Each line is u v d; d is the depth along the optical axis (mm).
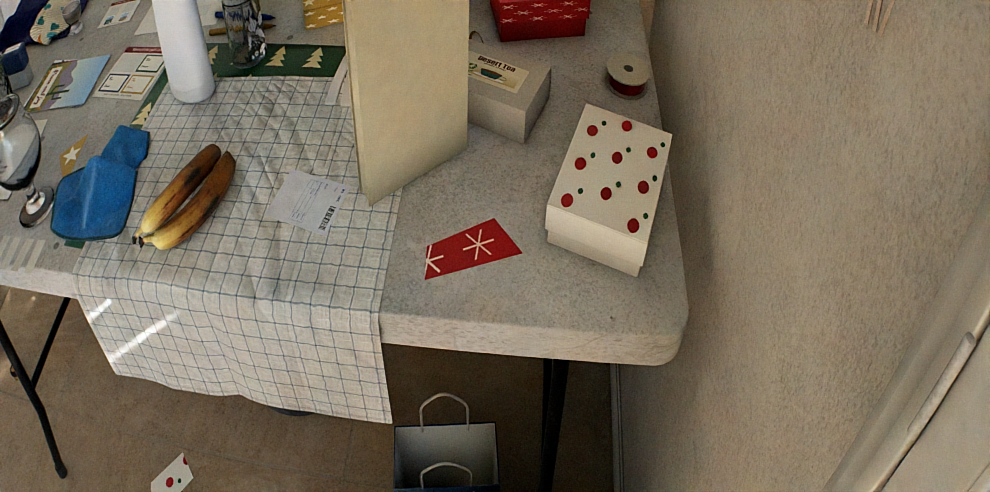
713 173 831
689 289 931
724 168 783
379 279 764
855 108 435
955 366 241
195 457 1421
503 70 930
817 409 482
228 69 1014
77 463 1370
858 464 347
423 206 835
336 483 1413
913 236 349
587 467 1455
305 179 858
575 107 961
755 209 665
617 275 777
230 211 822
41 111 971
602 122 856
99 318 788
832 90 476
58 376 1512
